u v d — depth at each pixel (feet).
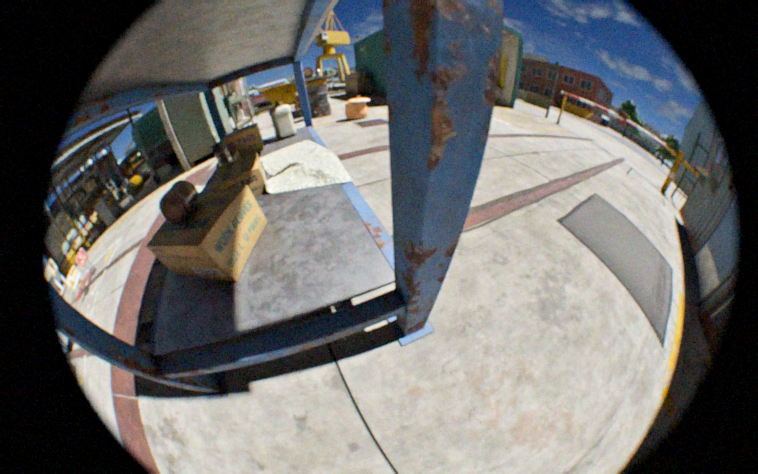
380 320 1.074
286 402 1.158
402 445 0.939
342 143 5.145
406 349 1.548
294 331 0.942
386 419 1.113
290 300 1.055
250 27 0.778
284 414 1.072
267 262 1.255
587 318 1.494
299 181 2.028
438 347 1.545
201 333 0.834
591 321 1.455
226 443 0.682
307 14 0.760
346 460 0.821
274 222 1.560
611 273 1.839
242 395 1.120
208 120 5.091
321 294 1.088
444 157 0.405
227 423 0.858
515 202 2.972
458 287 1.962
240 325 0.917
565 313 1.599
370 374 1.395
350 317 1.011
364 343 1.594
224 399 1.038
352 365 1.450
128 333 1.092
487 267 2.116
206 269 1.021
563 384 1.080
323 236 1.418
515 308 1.736
